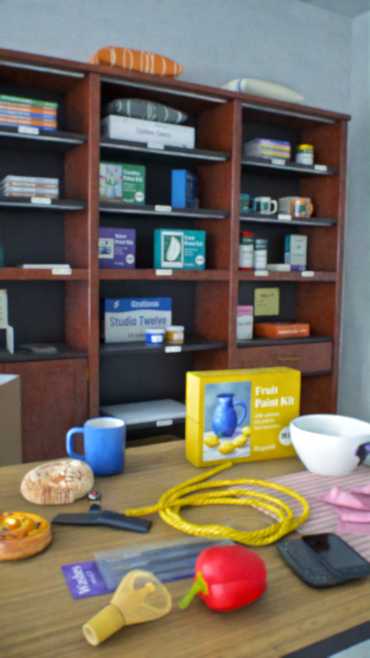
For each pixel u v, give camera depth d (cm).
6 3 250.5
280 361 300.6
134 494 103.9
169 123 262.4
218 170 285.6
